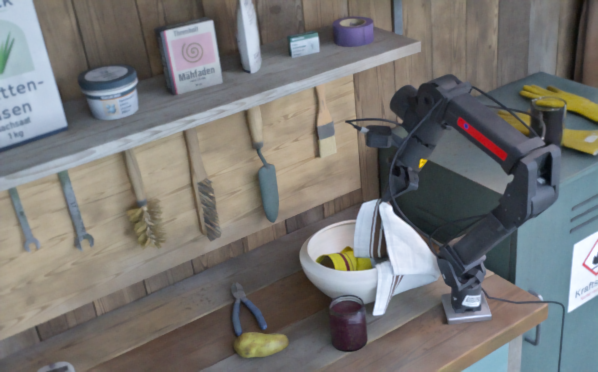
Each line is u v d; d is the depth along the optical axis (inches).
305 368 60.84
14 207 59.27
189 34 57.58
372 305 67.03
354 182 79.51
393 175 60.24
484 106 55.85
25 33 50.52
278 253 74.68
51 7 56.14
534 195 53.30
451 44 81.44
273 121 70.59
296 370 60.71
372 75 76.62
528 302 65.84
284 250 75.05
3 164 50.74
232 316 66.17
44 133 53.73
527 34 87.96
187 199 68.28
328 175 77.04
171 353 63.31
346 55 64.10
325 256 66.32
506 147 53.42
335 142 75.95
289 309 67.25
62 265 63.51
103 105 55.03
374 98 77.92
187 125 55.69
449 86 56.75
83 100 59.26
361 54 64.09
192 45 58.06
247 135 69.48
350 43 65.64
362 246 65.32
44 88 52.60
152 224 67.12
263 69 62.53
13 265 61.00
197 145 65.80
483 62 85.39
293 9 68.34
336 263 64.71
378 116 79.16
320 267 63.78
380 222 64.63
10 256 60.57
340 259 65.10
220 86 59.99
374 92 77.61
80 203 62.38
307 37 64.16
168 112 56.33
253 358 62.19
